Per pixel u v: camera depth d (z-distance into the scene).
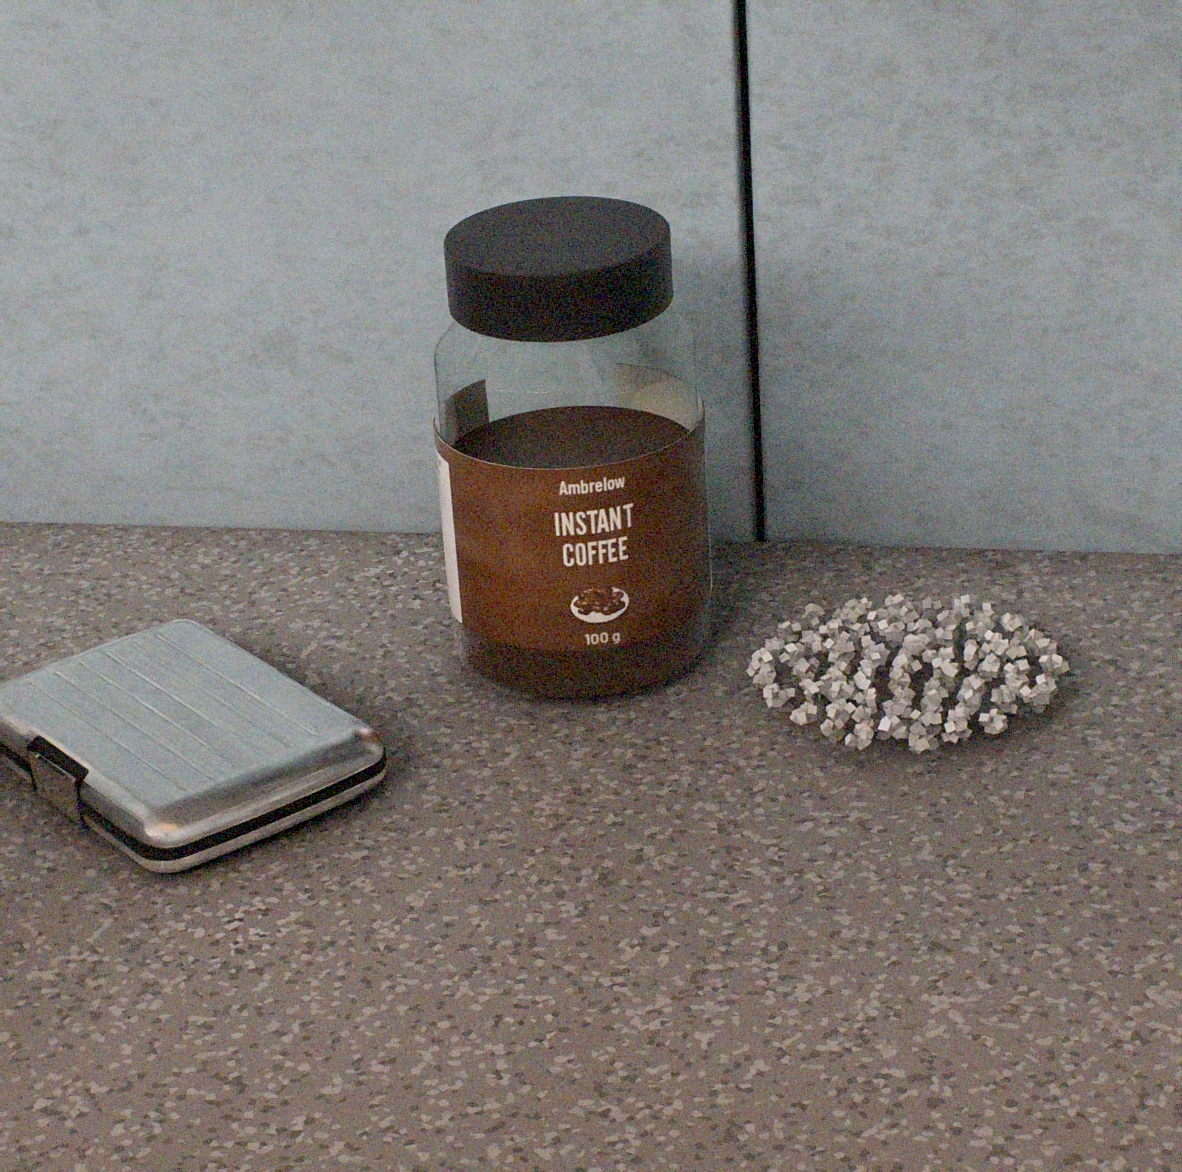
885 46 0.883
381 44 0.912
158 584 0.959
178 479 0.994
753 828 0.804
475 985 0.746
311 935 0.771
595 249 0.829
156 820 0.792
